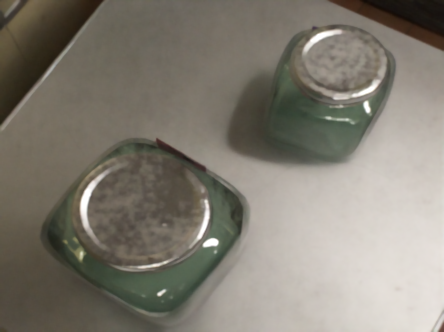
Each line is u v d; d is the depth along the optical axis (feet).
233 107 2.512
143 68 2.552
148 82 2.536
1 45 2.812
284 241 2.374
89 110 2.503
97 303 2.309
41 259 2.349
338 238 2.379
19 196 2.410
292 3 2.634
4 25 2.733
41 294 2.316
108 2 2.627
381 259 2.360
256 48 2.579
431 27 7.370
